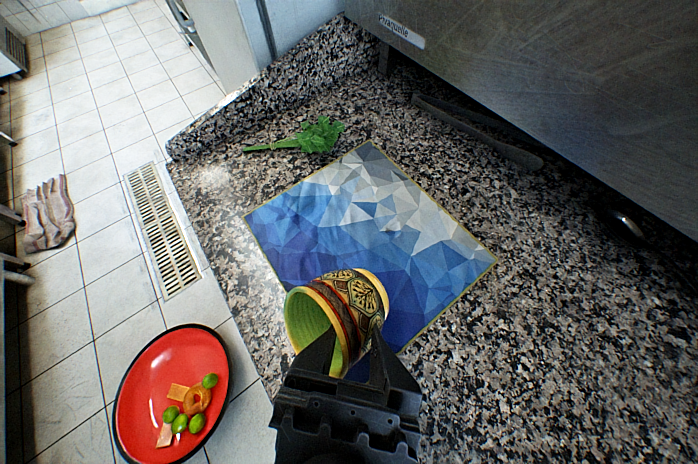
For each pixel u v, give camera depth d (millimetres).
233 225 401
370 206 407
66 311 1161
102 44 2348
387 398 140
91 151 1665
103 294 1194
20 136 1764
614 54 214
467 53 317
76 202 1465
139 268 1251
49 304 1180
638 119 223
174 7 733
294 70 486
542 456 256
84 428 947
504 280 343
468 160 447
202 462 887
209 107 1841
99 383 1016
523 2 246
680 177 220
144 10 2666
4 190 1529
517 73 282
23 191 1520
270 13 428
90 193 1493
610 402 275
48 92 2008
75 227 1382
